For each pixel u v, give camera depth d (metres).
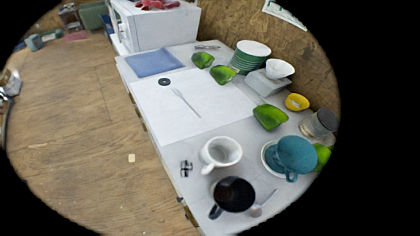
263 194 0.331
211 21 0.806
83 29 2.868
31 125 1.410
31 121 1.441
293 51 0.484
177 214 0.962
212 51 0.738
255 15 0.546
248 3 0.538
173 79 0.595
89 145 1.295
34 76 1.923
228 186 0.337
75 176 1.116
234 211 0.251
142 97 0.532
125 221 0.920
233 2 0.602
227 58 0.700
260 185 0.346
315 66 0.431
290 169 0.328
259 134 0.442
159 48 0.749
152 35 0.686
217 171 0.373
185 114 0.486
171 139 0.429
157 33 0.685
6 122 1.420
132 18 0.576
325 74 0.407
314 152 0.323
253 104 0.516
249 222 0.287
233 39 0.728
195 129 0.451
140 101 0.520
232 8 0.629
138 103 0.515
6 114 1.374
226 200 0.316
